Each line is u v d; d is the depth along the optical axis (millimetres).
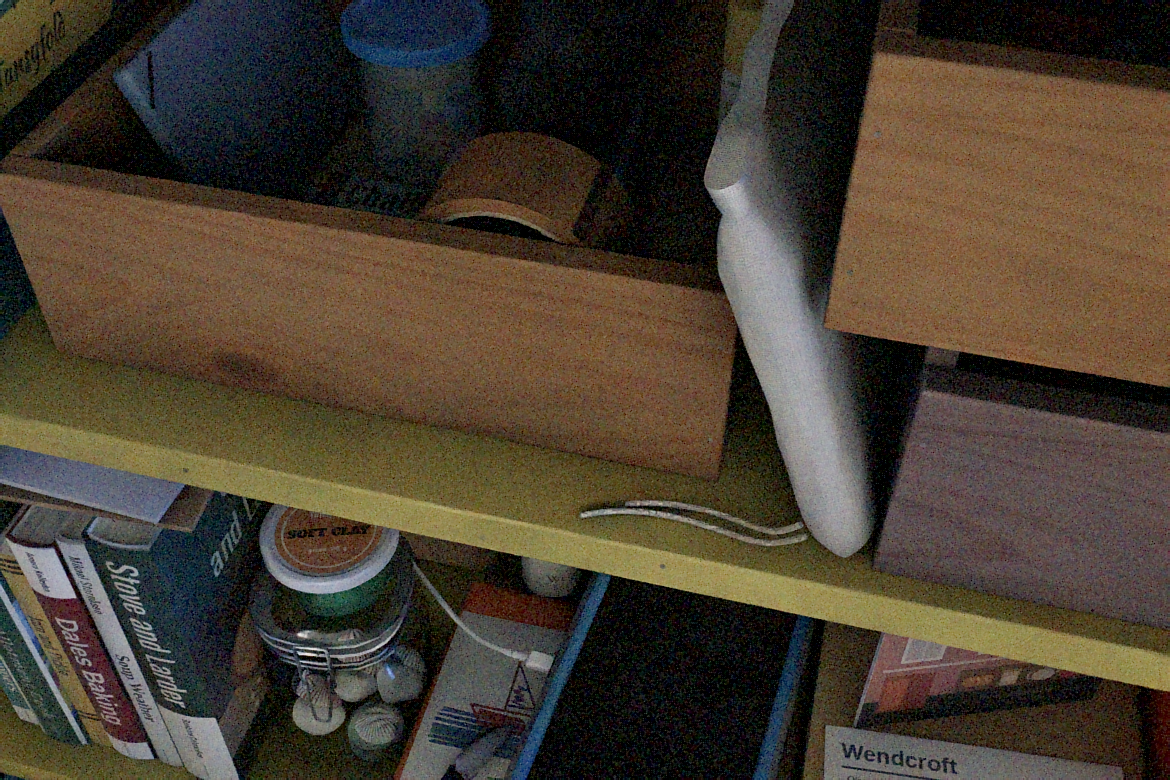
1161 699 726
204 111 581
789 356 412
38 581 676
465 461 513
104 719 782
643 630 767
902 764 695
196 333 525
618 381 480
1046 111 333
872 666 670
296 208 473
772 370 418
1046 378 506
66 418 530
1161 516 415
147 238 492
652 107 681
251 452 516
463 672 801
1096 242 357
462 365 496
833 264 398
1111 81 325
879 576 471
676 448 498
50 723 802
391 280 474
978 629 462
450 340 488
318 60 667
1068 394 404
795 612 483
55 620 704
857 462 452
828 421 434
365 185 611
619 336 463
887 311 394
